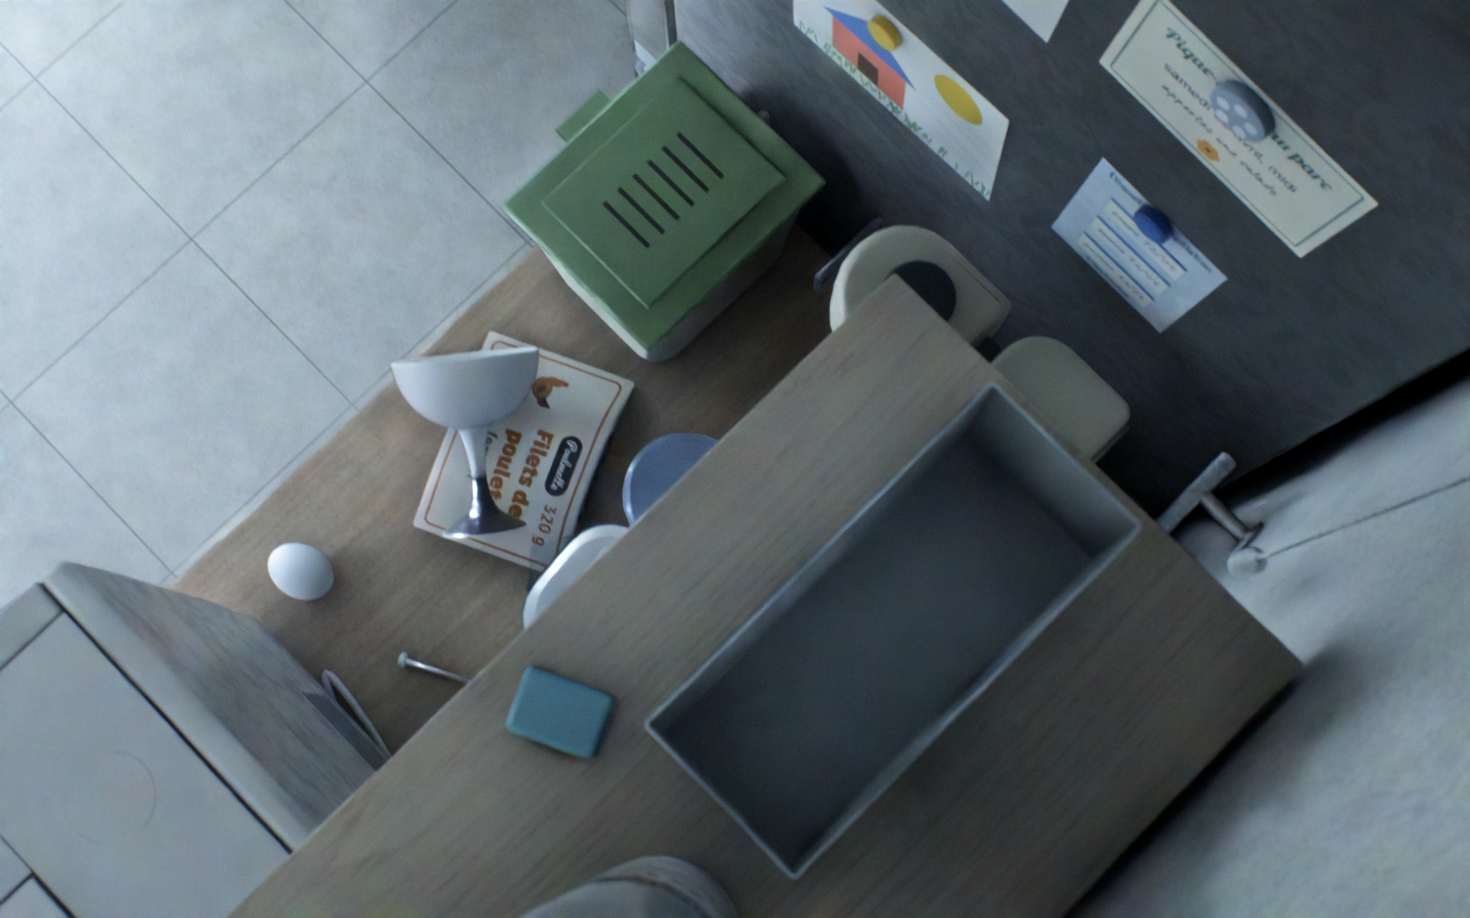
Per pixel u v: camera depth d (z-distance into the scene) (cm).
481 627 154.0
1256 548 86.2
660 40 159.8
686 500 70.5
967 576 69.7
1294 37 79.6
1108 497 61.8
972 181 125.0
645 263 140.1
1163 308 115.5
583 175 141.3
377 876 68.1
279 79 256.4
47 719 107.2
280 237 252.6
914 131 126.5
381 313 250.9
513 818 68.4
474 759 68.8
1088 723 68.8
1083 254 119.2
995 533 70.0
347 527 155.3
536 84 256.5
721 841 68.2
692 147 141.7
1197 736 68.7
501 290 158.9
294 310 250.9
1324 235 91.3
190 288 251.3
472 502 148.2
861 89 128.6
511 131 255.3
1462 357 104.9
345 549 155.0
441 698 153.0
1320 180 87.3
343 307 251.0
